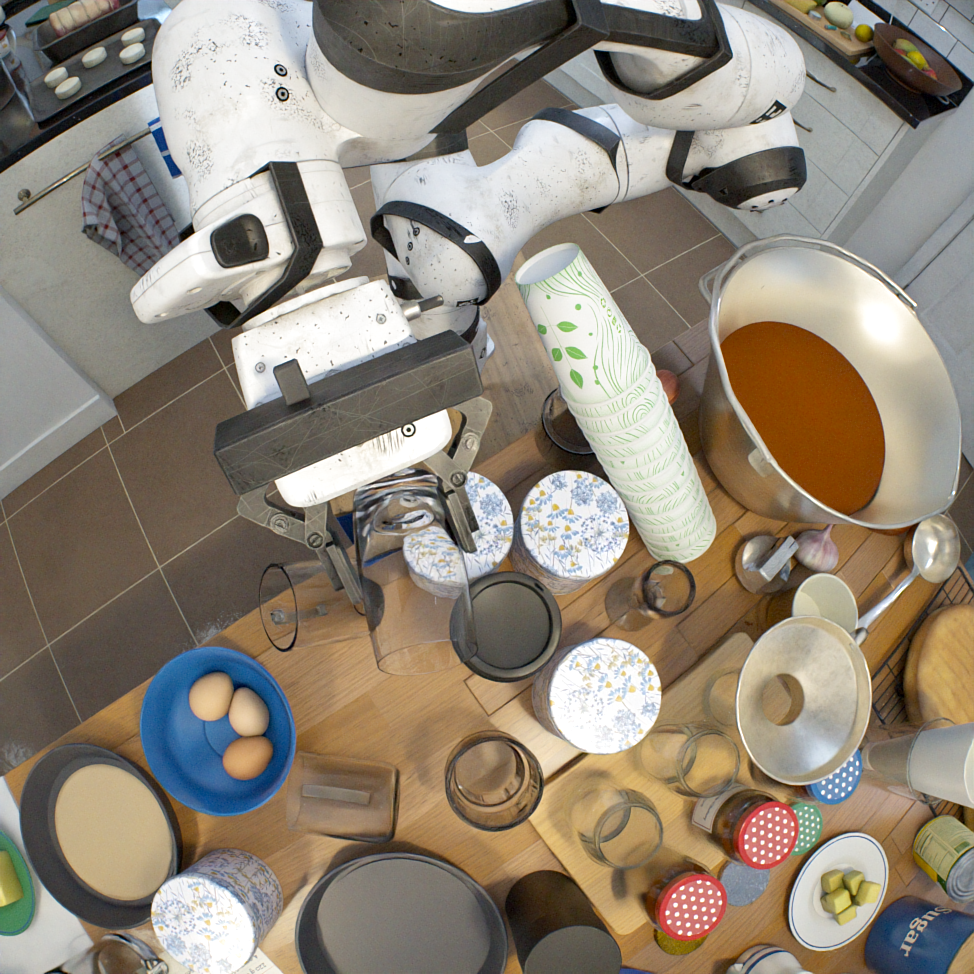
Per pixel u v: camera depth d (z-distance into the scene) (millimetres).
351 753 530
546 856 505
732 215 1905
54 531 1469
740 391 592
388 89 225
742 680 428
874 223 1669
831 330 613
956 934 356
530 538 510
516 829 514
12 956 394
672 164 519
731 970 426
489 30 198
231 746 482
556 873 491
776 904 488
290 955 450
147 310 237
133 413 1611
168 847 474
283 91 242
